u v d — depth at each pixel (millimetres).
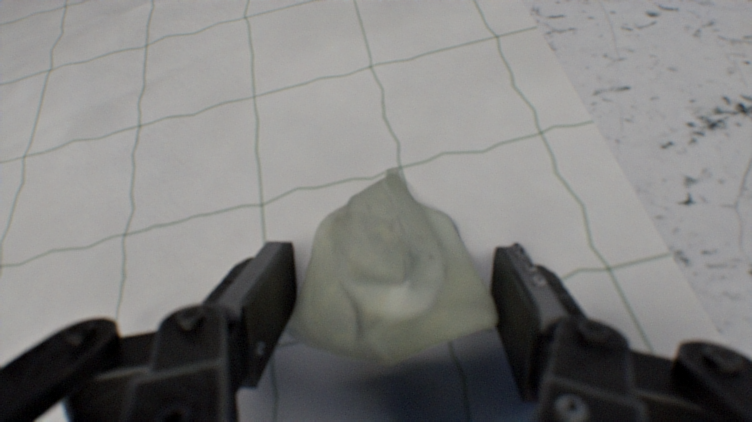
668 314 115
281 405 118
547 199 137
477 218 137
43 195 167
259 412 118
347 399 116
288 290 115
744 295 116
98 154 174
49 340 71
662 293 118
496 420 108
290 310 118
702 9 168
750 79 149
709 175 134
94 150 175
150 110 182
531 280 93
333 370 121
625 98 152
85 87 195
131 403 51
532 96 157
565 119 150
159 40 203
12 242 158
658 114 147
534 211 135
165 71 192
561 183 139
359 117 164
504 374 113
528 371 84
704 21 164
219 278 140
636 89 153
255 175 157
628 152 142
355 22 190
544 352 78
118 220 156
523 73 163
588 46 166
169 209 156
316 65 181
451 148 151
